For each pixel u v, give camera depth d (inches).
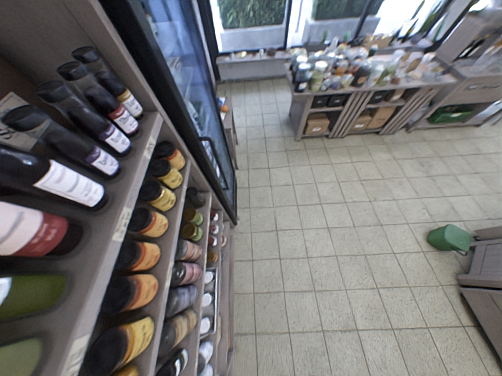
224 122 61.59
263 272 61.29
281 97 114.86
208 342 31.02
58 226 8.53
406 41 108.83
